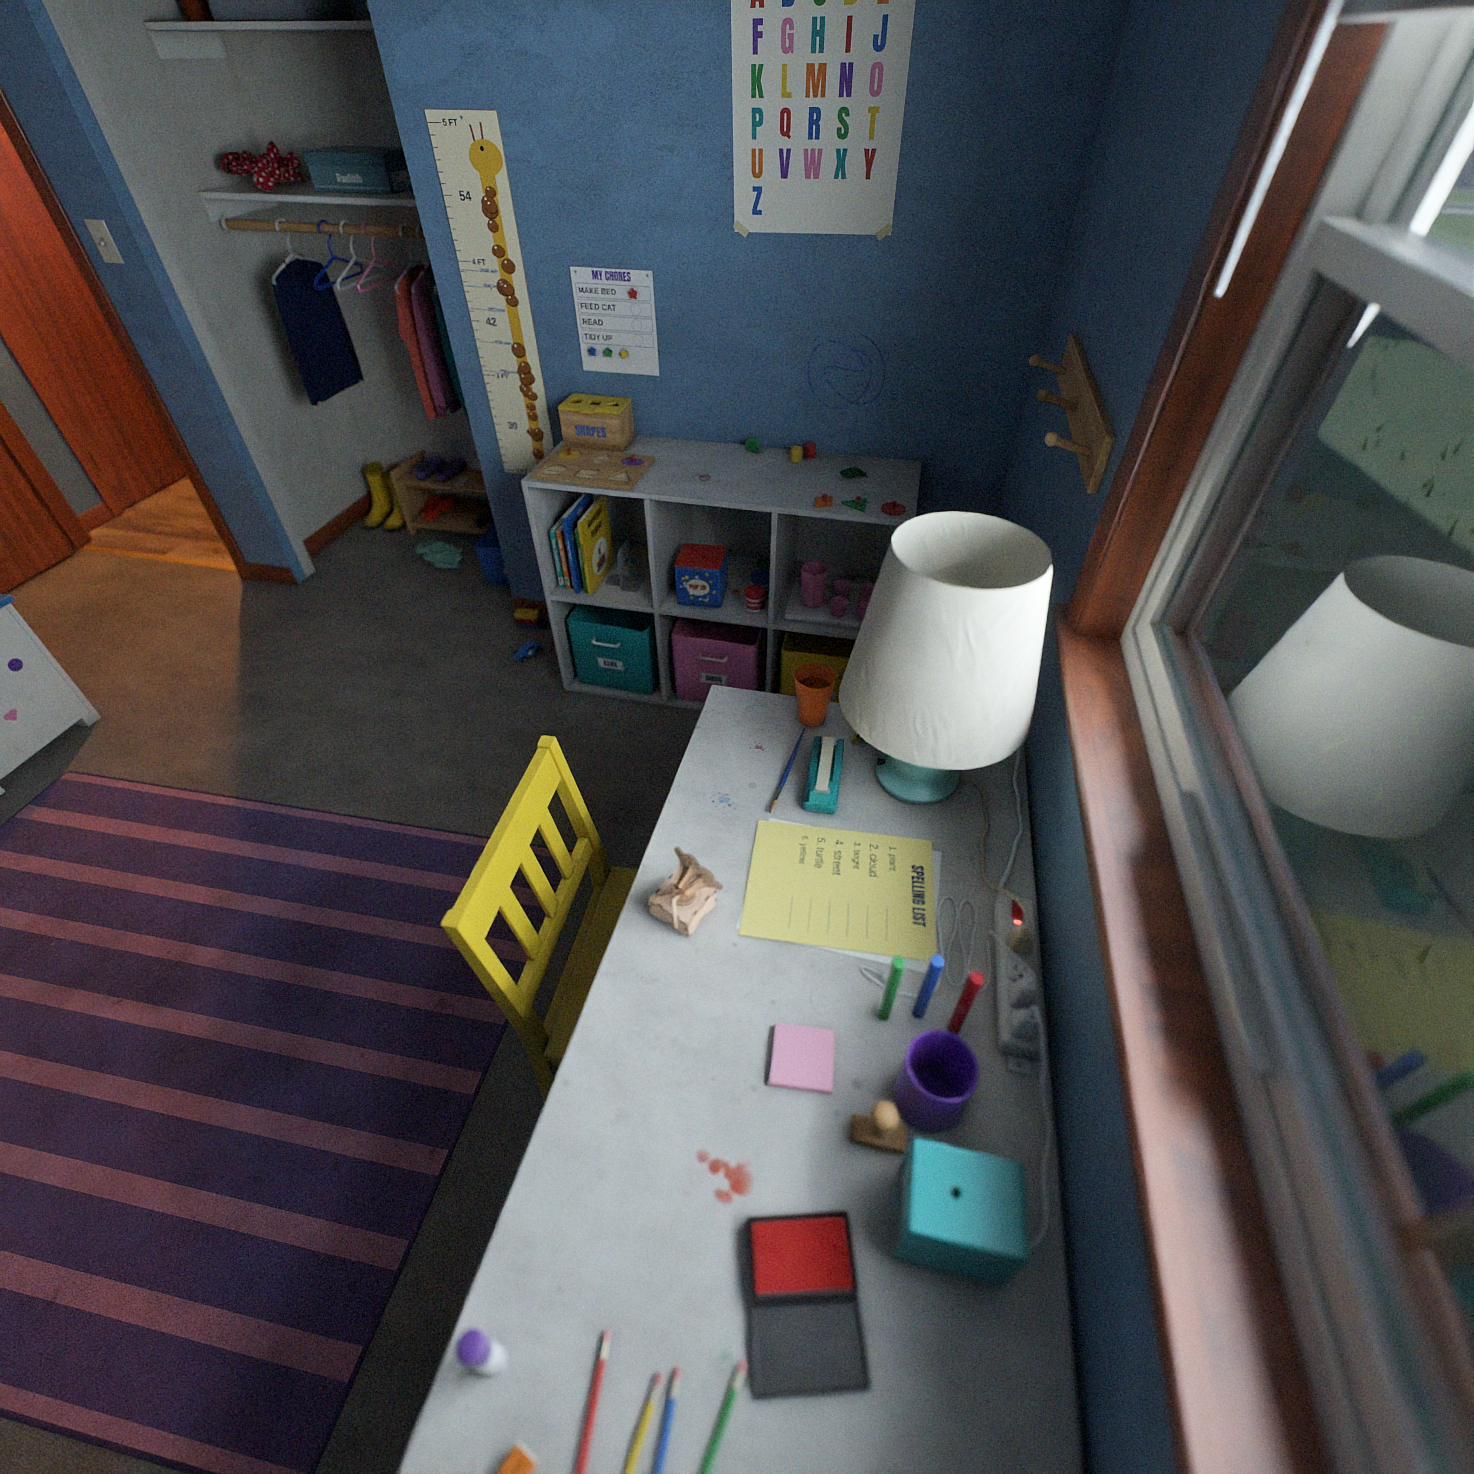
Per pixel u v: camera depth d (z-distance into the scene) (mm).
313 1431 1211
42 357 3160
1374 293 633
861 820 1208
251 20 2232
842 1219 786
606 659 2496
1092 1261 731
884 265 1878
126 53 2250
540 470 2099
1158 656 984
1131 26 1430
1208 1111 633
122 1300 1337
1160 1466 555
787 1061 912
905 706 1026
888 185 1766
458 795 2238
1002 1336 726
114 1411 1228
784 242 1893
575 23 1696
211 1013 1732
